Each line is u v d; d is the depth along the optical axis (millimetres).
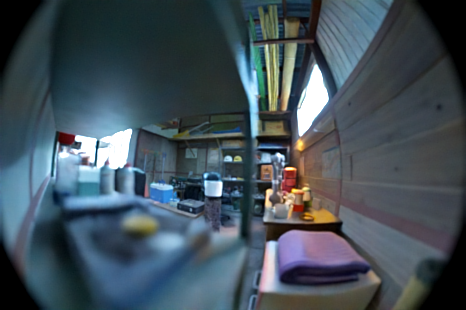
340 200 648
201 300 105
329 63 759
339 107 664
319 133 1052
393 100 208
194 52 157
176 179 3637
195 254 191
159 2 65
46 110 152
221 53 161
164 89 253
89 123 397
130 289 60
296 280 287
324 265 275
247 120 358
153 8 71
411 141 151
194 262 193
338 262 267
